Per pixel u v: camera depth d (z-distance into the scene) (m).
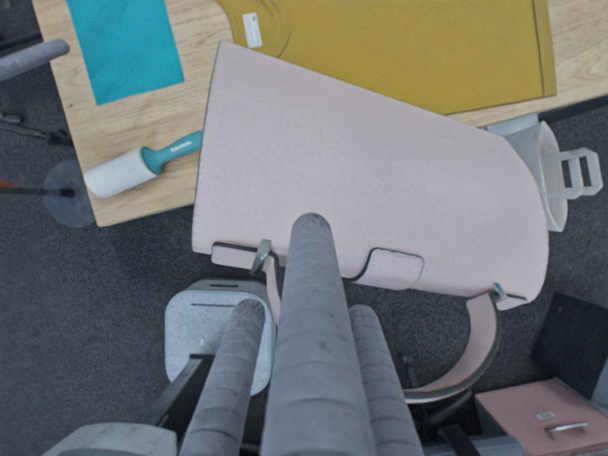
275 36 0.436
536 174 0.919
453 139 0.197
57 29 0.458
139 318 1.433
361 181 0.147
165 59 0.452
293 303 0.056
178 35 0.449
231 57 0.170
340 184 0.143
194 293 1.139
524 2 0.415
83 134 0.467
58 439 1.500
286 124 0.147
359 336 0.106
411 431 0.076
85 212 1.398
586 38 0.419
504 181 0.184
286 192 0.134
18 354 1.480
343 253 0.140
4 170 1.421
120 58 0.455
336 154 0.149
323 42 0.434
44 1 0.457
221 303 1.136
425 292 1.351
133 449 0.517
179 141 0.423
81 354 1.462
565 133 1.273
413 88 0.432
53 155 1.403
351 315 0.119
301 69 0.194
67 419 1.490
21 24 1.369
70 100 0.465
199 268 1.401
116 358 1.454
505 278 0.164
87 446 0.520
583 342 1.130
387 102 0.205
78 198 1.384
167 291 1.417
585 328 1.138
